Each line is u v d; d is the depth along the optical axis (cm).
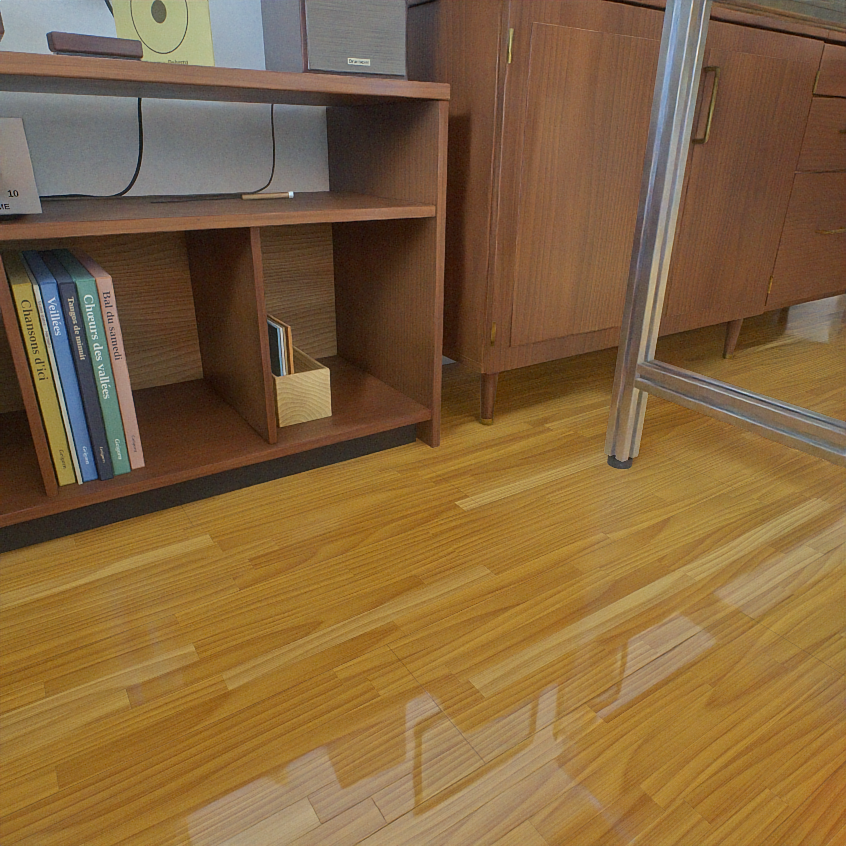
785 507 114.8
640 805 62.7
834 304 264.0
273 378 119.1
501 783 64.5
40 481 101.8
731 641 83.6
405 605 88.9
